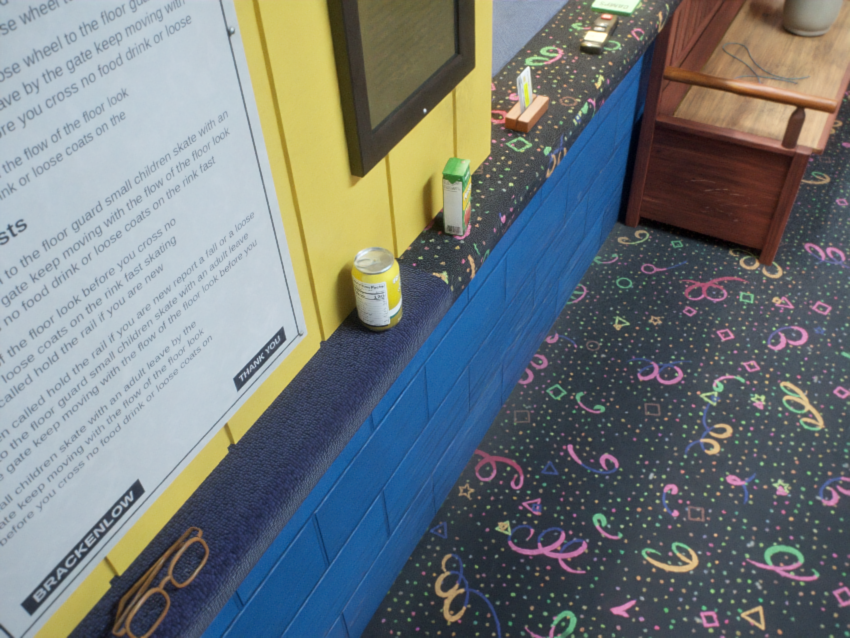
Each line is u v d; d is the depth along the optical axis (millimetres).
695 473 2144
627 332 2529
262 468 970
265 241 909
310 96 899
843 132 3283
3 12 549
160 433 854
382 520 1743
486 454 2220
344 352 1102
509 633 1856
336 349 1107
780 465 2149
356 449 1490
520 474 2167
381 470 1639
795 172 2455
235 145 809
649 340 2500
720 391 2341
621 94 2381
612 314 2590
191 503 939
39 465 715
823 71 2749
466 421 2063
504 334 2112
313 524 1428
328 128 952
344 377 1069
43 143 610
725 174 2592
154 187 728
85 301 700
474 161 1386
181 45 702
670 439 2227
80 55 614
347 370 1078
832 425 2235
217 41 739
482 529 2053
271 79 833
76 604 826
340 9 866
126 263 728
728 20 3056
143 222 730
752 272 2702
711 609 1875
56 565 777
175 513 930
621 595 1909
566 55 1691
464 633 1861
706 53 2876
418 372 1644
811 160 3152
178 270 794
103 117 652
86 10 606
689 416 2281
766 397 2317
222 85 764
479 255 1274
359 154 1000
